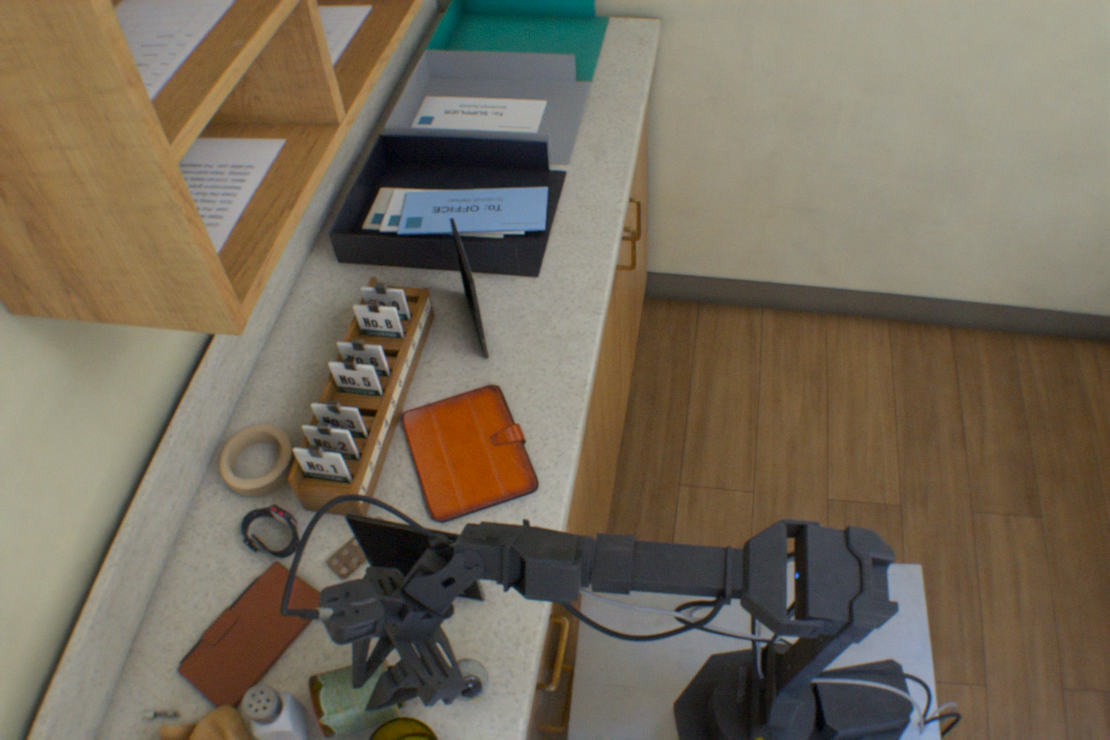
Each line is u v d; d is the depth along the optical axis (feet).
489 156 5.053
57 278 2.523
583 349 4.231
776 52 6.286
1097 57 5.780
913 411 7.506
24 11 1.772
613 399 6.139
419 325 4.183
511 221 4.749
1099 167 6.485
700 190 7.403
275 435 3.984
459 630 3.365
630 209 6.095
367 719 2.987
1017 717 5.772
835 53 6.204
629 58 5.825
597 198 4.917
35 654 2.928
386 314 3.975
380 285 4.007
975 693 5.915
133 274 2.450
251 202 2.903
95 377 3.230
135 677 3.251
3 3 1.759
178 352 3.807
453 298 4.480
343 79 3.354
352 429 3.708
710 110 6.775
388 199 4.959
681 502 7.060
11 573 2.799
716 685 3.707
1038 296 7.647
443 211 4.828
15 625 2.820
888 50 6.103
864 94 6.423
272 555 3.595
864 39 6.072
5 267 2.522
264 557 3.589
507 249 4.420
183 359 3.853
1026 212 6.968
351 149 5.139
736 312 8.312
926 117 6.473
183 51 2.437
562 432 3.935
